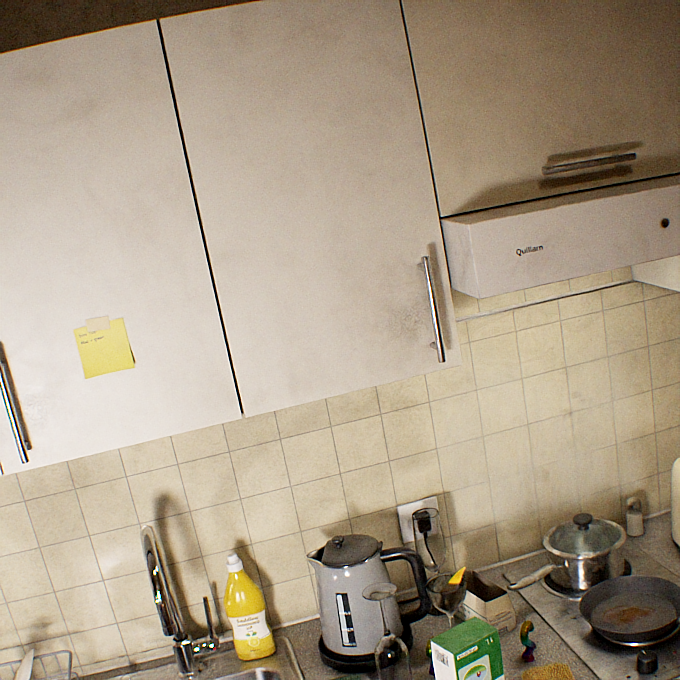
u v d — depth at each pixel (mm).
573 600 1702
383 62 1313
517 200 1408
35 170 1251
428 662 1617
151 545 1500
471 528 1876
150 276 1322
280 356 1391
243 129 1297
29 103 1226
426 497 1837
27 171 1249
